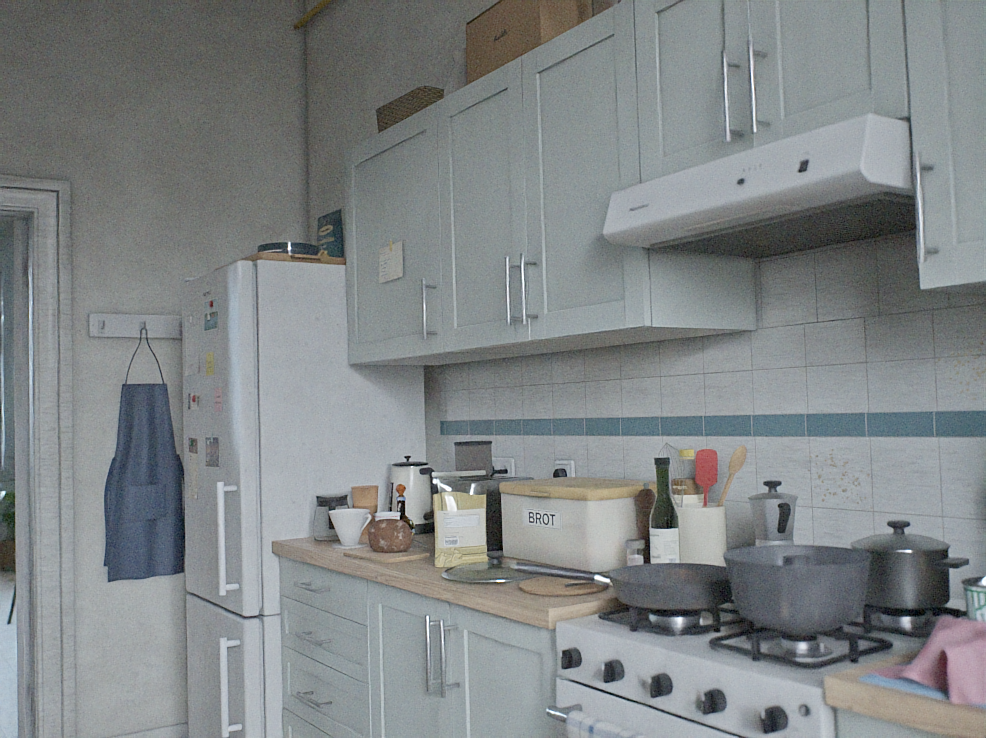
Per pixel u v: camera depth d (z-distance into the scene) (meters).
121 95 3.903
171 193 3.994
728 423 2.283
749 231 1.819
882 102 1.563
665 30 1.985
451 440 3.303
